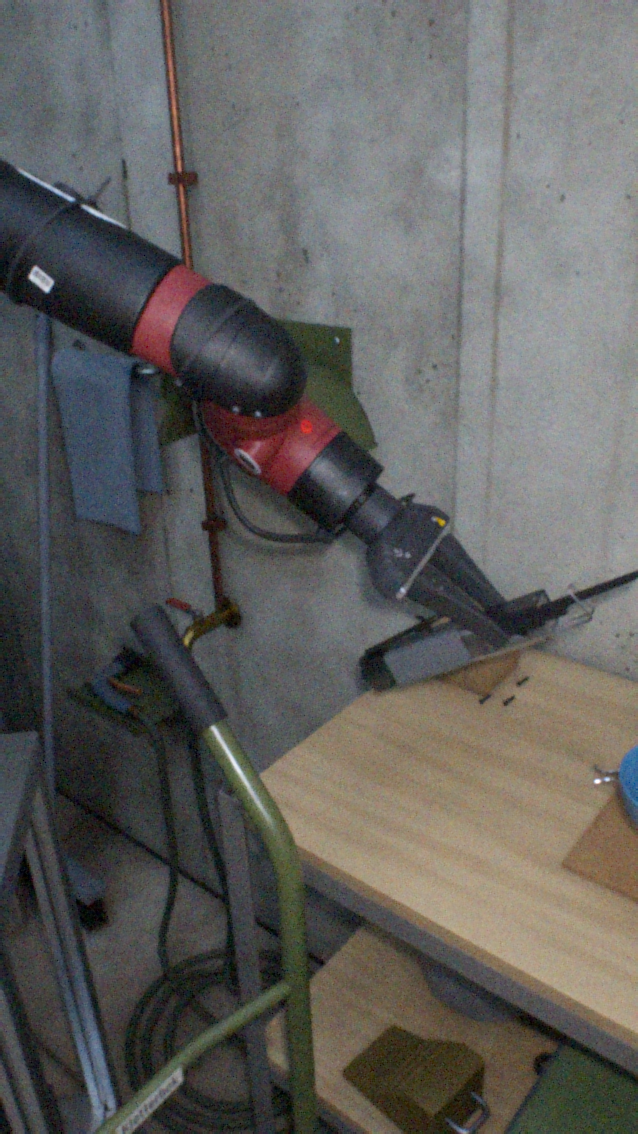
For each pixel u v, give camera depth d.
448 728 1.046
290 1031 0.828
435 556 0.847
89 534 1.818
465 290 1.079
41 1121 0.972
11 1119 0.964
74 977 1.294
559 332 1.022
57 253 0.658
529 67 0.932
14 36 1.423
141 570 1.744
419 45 1.000
